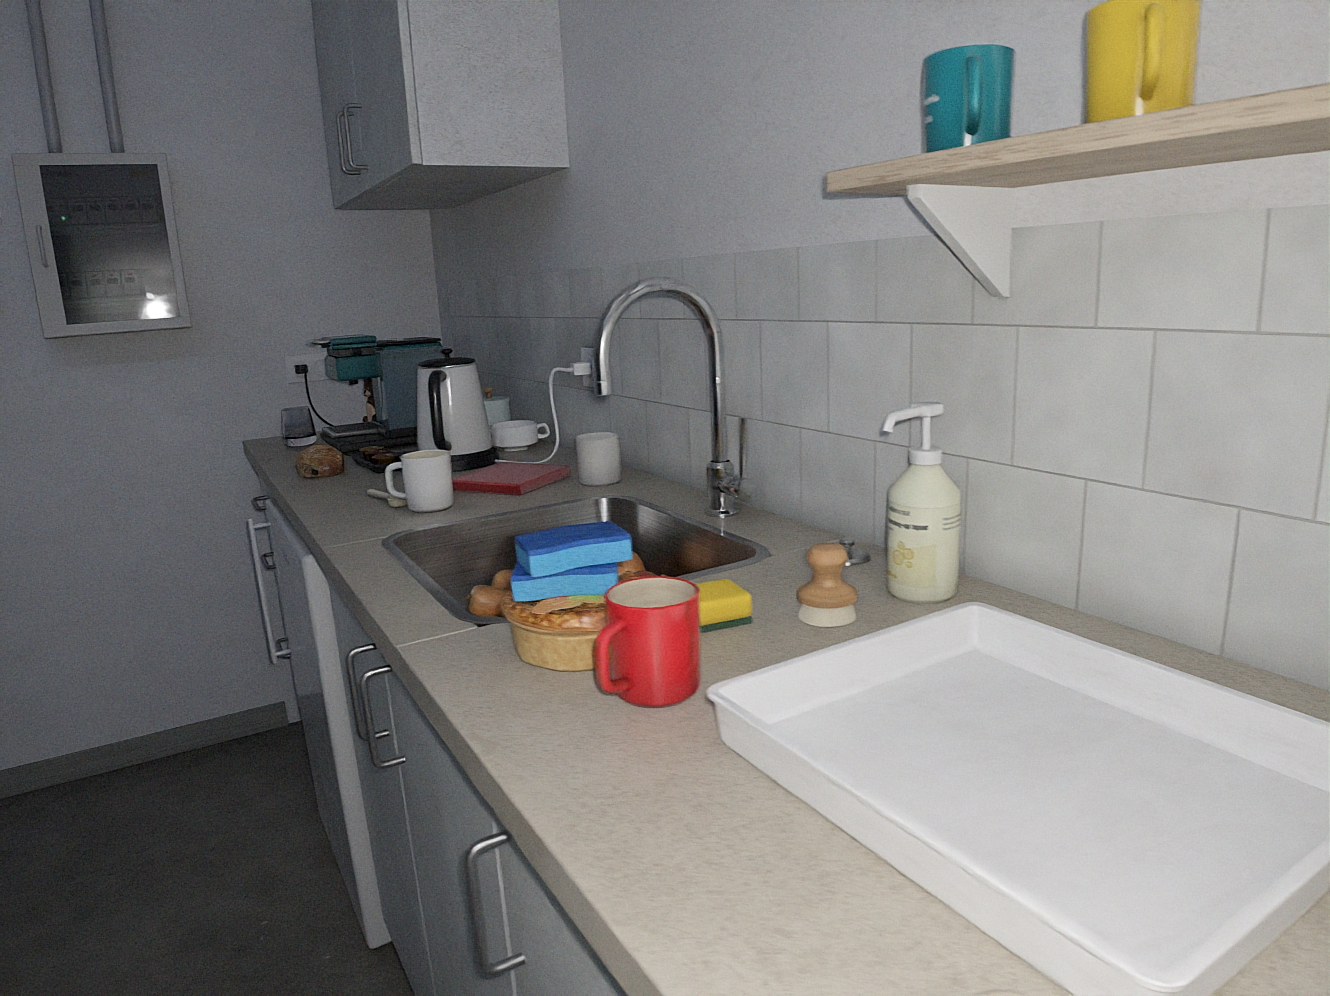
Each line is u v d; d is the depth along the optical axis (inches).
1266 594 28.39
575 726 27.76
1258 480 28.05
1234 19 26.34
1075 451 33.90
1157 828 20.75
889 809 19.60
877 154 40.50
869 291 42.19
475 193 81.96
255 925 69.72
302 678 71.40
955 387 38.60
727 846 21.40
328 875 75.89
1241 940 15.10
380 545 49.34
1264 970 16.34
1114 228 30.93
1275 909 15.71
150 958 66.11
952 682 29.08
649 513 54.76
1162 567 31.51
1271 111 19.97
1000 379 36.44
